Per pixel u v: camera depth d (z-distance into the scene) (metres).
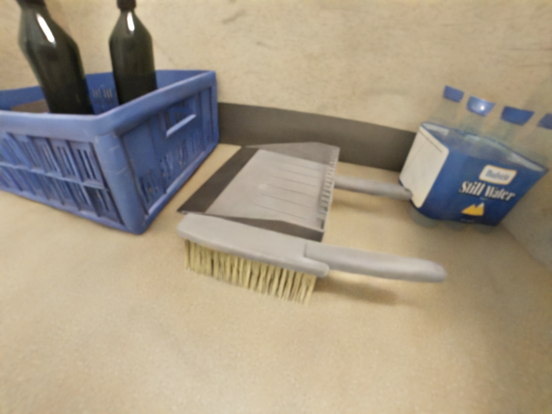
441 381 0.160
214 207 0.338
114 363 0.159
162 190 0.321
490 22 0.279
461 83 0.344
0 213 0.283
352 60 0.374
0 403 0.134
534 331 0.197
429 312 0.218
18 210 0.292
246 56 0.405
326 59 0.382
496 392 0.155
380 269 0.190
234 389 0.158
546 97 0.300
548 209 0.277
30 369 0.147
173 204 0.343
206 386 0.157
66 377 0.145
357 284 0.251
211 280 0.245
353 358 0.183
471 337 0.191
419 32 0.316
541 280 0.251
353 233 0.319
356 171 0.466
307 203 0.363
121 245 0.269
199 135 0.411
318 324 0.211
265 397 0.154
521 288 0.239
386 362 0.178
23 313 0.178
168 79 0.433
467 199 0.288
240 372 0.170
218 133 0.488
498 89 0.329
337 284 0.251
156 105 0.258
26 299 0.188
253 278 0.231
